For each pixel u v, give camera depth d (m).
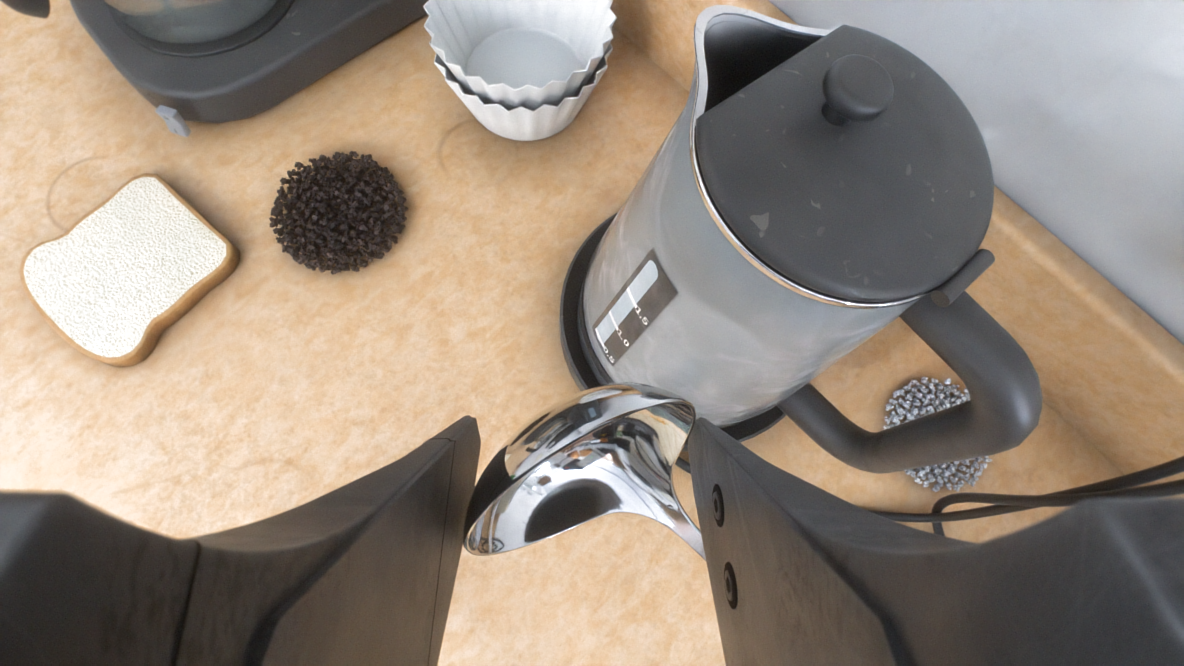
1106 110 0.297
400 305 0.419
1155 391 0.361
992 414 0.227
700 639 0.372
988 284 0.401
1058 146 0.327
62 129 0.437
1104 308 0.352
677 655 0.368
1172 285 0.331
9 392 0.380
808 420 0.352
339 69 0.471
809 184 0.208
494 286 0.429
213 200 0.430
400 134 0.458
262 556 0.056
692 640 0.371
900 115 0.222
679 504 0.165
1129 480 0.275
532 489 0.154
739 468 0.107
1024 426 0.226
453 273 0.429
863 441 0.328
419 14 0.479
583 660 0.363
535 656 0.361
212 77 0.415
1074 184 0.334
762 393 0.308
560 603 0.371
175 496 0.371
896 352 0.439
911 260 0.208
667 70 0.493
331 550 0.071
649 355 0.313
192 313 0.405
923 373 0.436
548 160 0.462
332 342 0.407
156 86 0.409
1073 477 0.422
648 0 0.452
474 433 0.143
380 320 0.415
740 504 0.106
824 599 0.072
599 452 0.159
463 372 0.409
